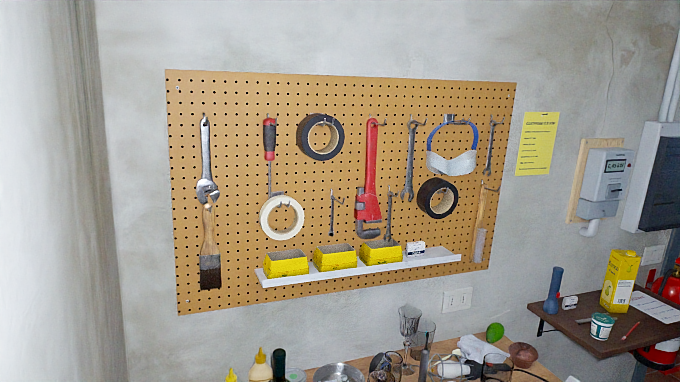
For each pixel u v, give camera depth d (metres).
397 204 1.371
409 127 1.288
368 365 1.468
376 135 1.249
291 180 1.223
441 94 1.322
